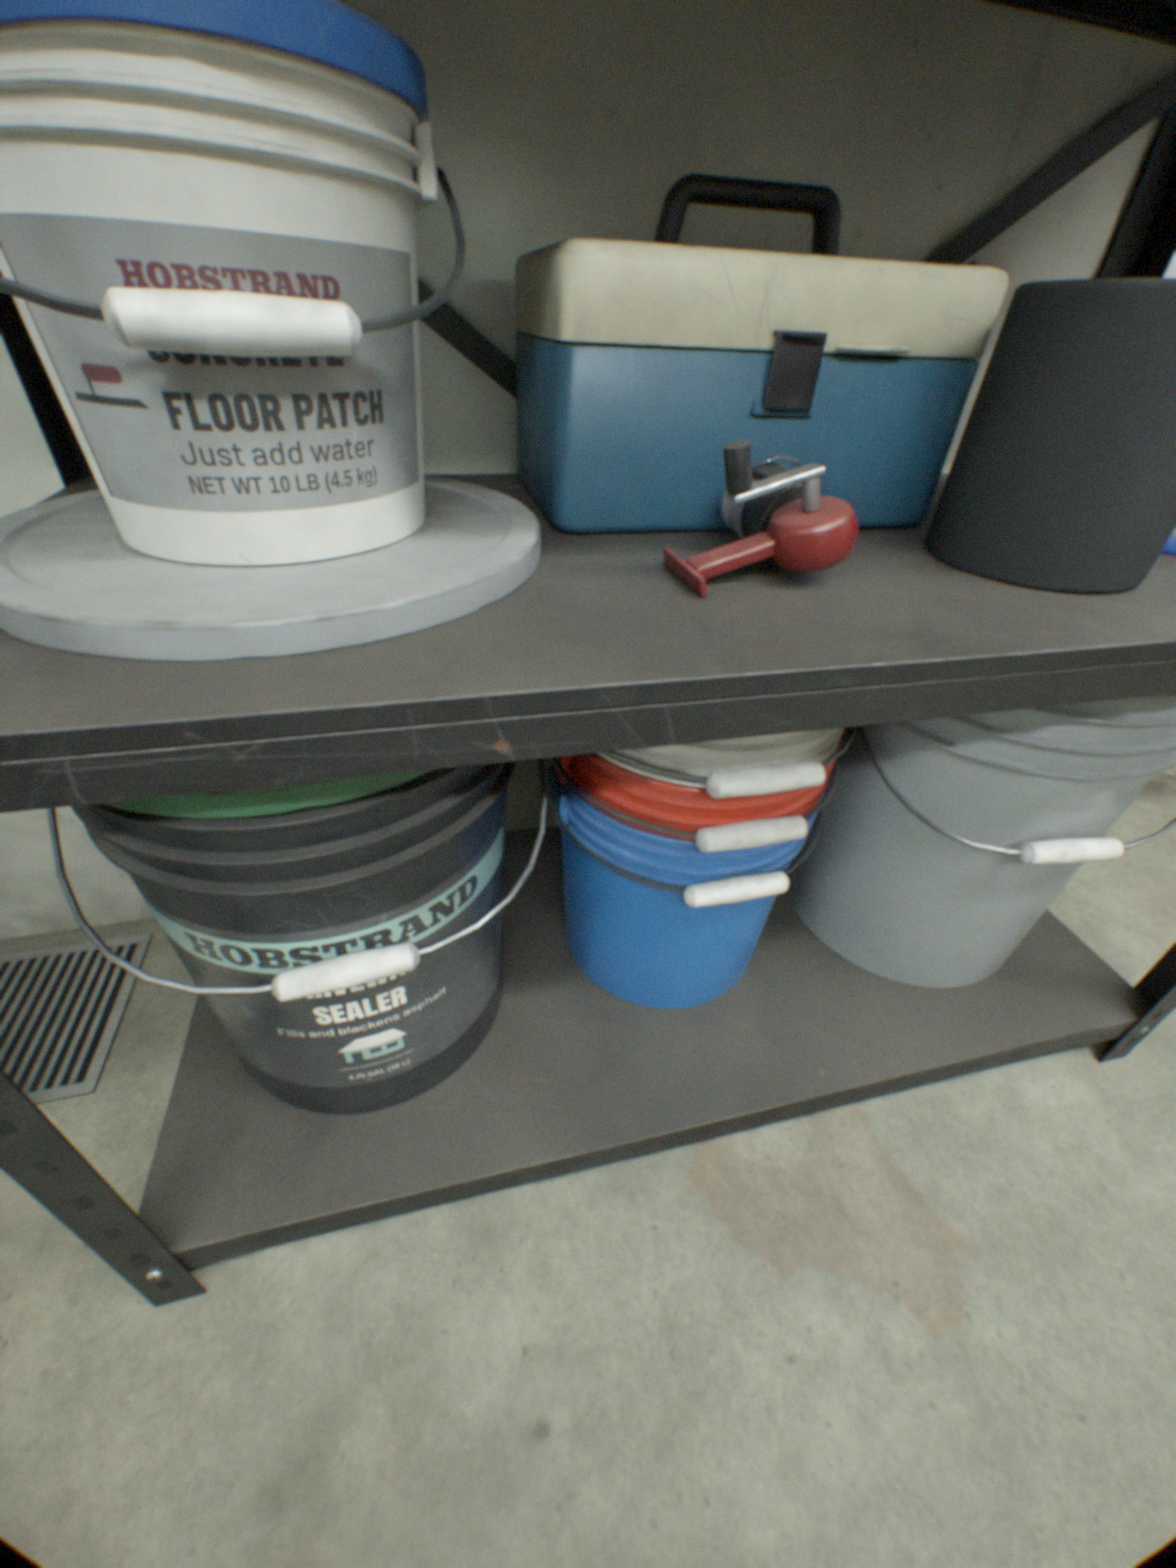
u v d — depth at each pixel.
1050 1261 0.551
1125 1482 0.446
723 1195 0.580
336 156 0.248
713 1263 0.537
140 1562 0.397
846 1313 0.515
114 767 0.238
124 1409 0.454
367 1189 0.500
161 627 0.260
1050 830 0.534
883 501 0.477
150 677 0.257
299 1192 0.496
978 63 0.512
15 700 0.238
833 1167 0.603
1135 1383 0.491
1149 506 0.358
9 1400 0.454
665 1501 0.430
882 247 0.569
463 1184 0.509
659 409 0.403
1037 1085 0.679
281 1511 0.419
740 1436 0.456
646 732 0.288
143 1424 0.448
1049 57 0.521
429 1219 0.554
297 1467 0.435
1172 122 0.562
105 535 0.354
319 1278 0.517
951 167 0.547
